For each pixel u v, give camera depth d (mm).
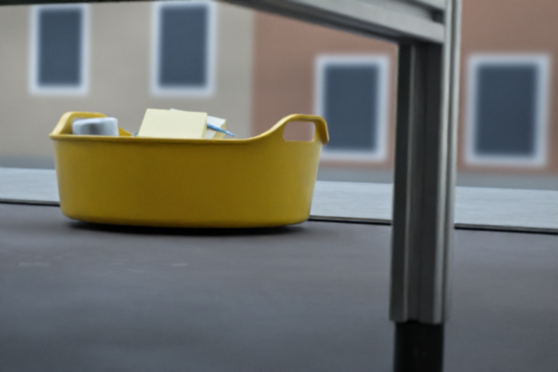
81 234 1658
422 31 656
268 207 1706
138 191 1662
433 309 700
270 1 500
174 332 846
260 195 1693
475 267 1352
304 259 1391
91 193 1700
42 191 2641
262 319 918
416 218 710
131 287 1091
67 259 1321
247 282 1153
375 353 783
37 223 1840
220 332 851
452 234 721
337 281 1181
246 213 1686
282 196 1722
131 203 1668
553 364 760
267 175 1693
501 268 1349
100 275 1178
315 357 763
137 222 1673
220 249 1489
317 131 1775
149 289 1080
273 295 1062
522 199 2880
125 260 1327
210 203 1663
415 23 645
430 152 698
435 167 697
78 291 1054
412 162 707
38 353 751
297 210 1762
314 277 1210
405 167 705
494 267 1358
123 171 1664
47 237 1595
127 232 1714
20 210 2139
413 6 661
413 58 702
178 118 1986
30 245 1475
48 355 745
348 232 1825
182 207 1658
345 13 558
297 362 744
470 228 1984
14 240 1538
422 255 702
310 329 876
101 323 878
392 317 711
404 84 704
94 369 704
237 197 1674
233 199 1673
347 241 1659
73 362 724
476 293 1115
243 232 1771
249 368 720
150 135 1927
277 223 1729
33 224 1818
